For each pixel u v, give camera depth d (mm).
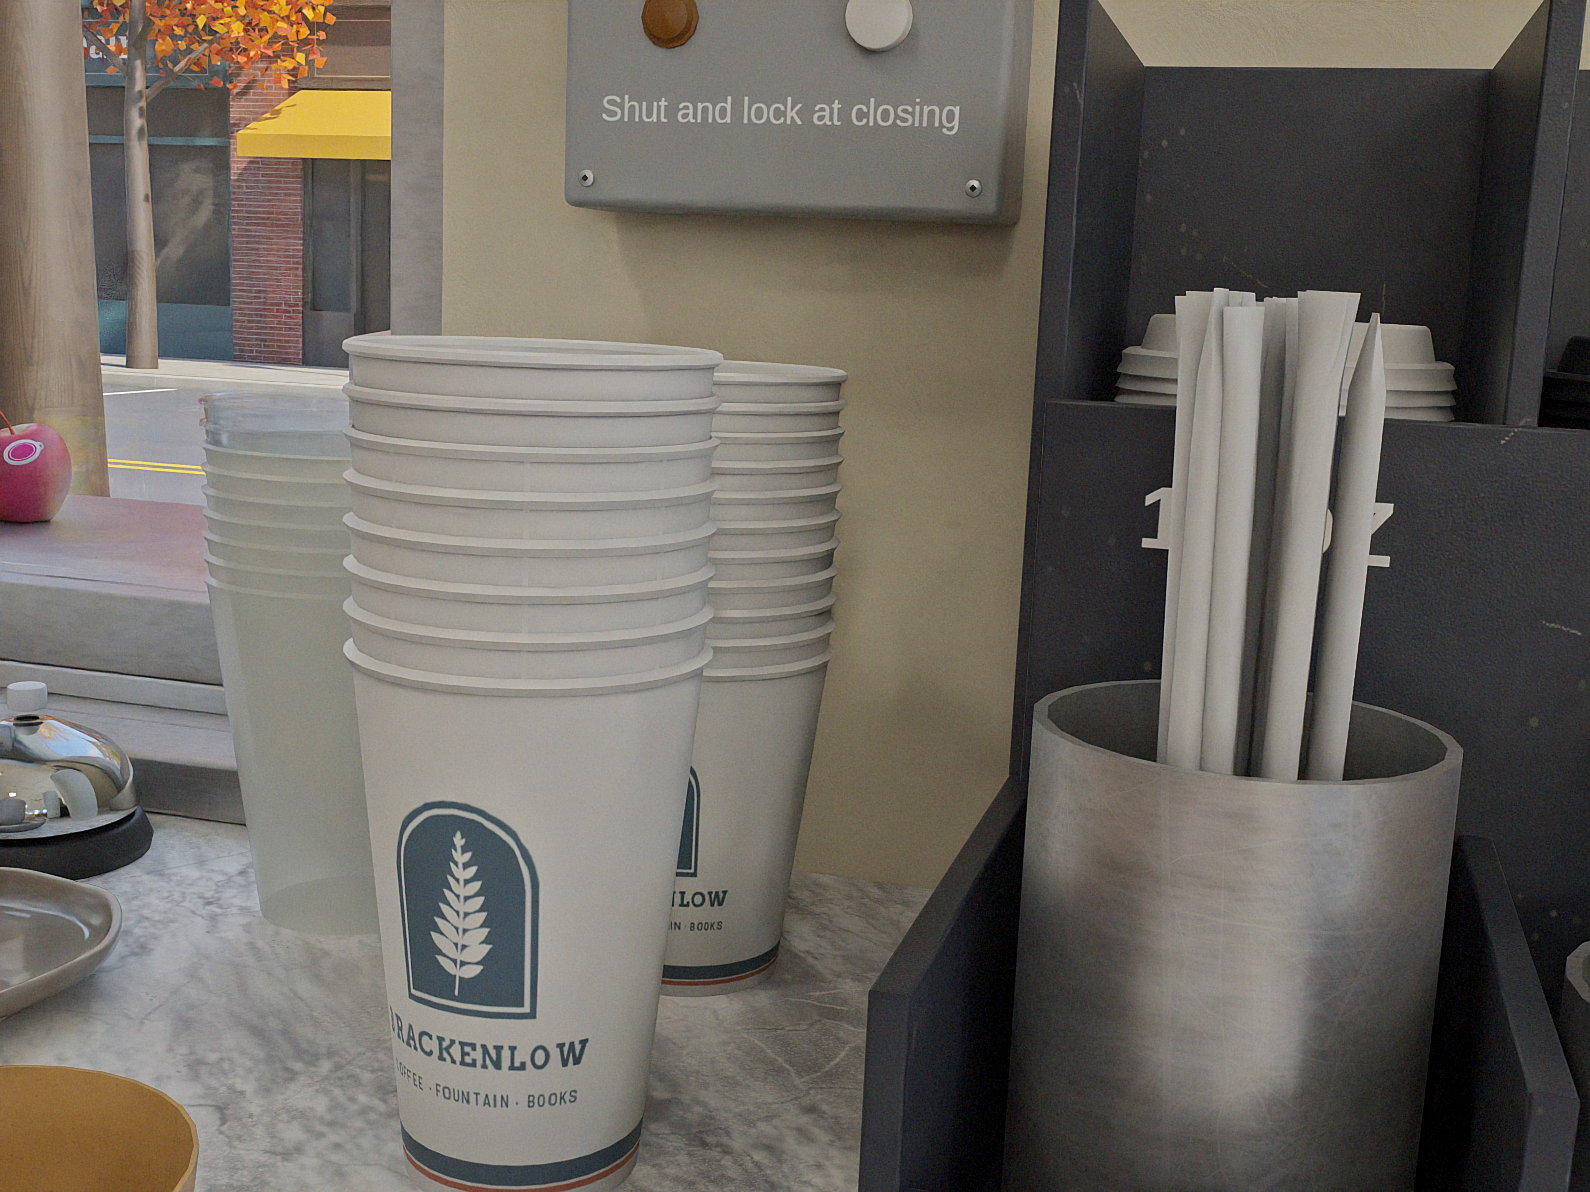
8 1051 503
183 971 564
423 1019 420
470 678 392
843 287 652
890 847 681
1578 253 539
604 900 413
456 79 682
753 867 556
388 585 395
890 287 647
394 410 390
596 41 617
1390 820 333
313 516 559
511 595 386
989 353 640
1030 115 623
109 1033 517
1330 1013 336
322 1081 493
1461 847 422
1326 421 330
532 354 377
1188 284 573
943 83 586
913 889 671
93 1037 514
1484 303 490
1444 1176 395
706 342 670
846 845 686
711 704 533
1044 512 447
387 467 393
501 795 398
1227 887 332
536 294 687
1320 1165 342
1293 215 560
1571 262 540
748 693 535
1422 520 421
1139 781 337
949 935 352
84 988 548
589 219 676
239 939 593
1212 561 334
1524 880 428
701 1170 452
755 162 608
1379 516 424
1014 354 638
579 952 413
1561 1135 289
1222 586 333
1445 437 417
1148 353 483
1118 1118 349
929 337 646
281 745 581
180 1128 341
